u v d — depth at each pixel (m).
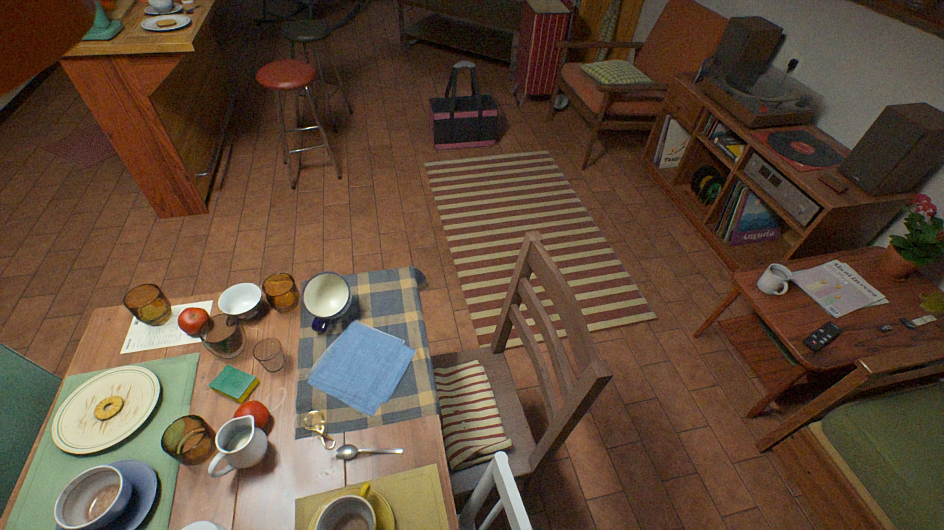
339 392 0.957
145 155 2.134
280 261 2.227
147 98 1.952
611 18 3.350
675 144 2.731
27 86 3.228
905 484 1.192
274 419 0.917
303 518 0.791
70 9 0.240
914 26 1.765
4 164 2.669
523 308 2.085
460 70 3.895
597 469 1.598
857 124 2.021
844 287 1.680
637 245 2.432
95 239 2.273
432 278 2.196
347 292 1.106
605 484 1.564
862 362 1.231
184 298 1.121
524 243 1.076
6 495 0.863
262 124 3.121
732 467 1.625
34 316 1.936
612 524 1.477
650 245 2.437
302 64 2.361
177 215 2.413
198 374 0.979
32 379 0.970
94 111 1.942
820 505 1.441
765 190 2.043
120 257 2.196
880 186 1.717
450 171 2.823
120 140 2.057
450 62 4.003
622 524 1.479
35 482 0.812
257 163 2.796
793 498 1.561
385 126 3.179
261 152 2.882
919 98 1.780
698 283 2.256
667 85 2.591
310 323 1.085
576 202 2.662
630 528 1.472
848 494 1.341
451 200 2.620
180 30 1.880
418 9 4.958
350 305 1.074
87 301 2.005
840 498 1.369
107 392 0.927
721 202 2.331
